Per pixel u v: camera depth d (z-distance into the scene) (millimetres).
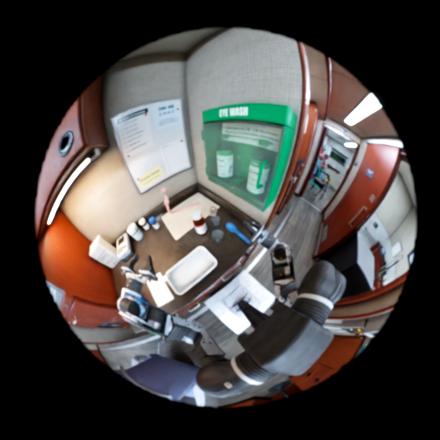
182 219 590
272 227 1622
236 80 108
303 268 1119
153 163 414
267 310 823
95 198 209
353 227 485
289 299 210
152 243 479
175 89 173
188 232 533
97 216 249
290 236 1493
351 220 522
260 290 664
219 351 90
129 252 381
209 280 379
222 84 138
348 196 745
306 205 1990
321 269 127
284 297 262
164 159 449
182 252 459
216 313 549
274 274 312
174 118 316
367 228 545
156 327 104
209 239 508
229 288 691
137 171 365
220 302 613
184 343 477
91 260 164
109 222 337
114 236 394
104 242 281
